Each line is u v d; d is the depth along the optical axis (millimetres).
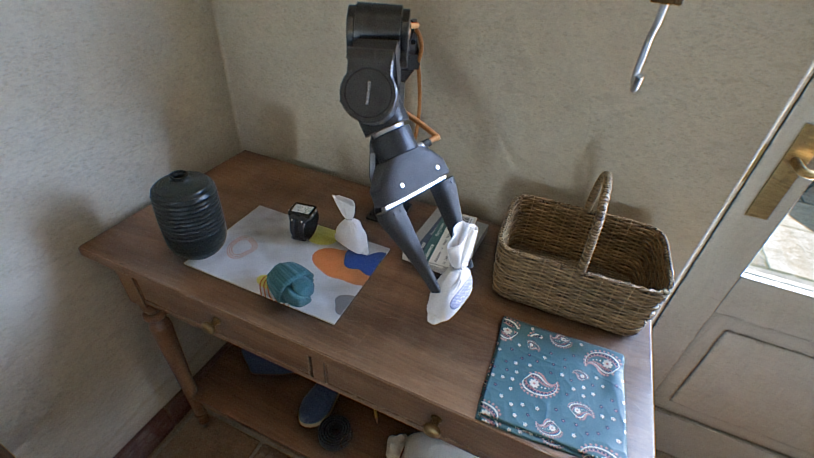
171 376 1274
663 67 728
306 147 1159
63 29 759
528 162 922
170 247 808
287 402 1229
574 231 883
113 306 1019
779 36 646
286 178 1119
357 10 469
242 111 1183
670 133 779
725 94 713
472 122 924
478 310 794
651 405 660
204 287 797
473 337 743
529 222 911
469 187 1018
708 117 741
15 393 868
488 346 730
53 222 839
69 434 1012
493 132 917
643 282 814
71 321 933
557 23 756
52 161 805
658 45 714
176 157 1060
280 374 1289
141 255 855
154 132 984
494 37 811
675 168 808
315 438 1153
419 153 520
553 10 748
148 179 1006
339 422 1166
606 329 763
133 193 980
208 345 1391
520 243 941
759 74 681
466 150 967
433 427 693
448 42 851
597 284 708
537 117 861
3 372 835
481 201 1025
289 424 1179
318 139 1126
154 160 1005
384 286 828
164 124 1002
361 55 424
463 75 876
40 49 736
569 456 590
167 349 1080
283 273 750
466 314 784
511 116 882
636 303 700
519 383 672
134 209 995
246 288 798
